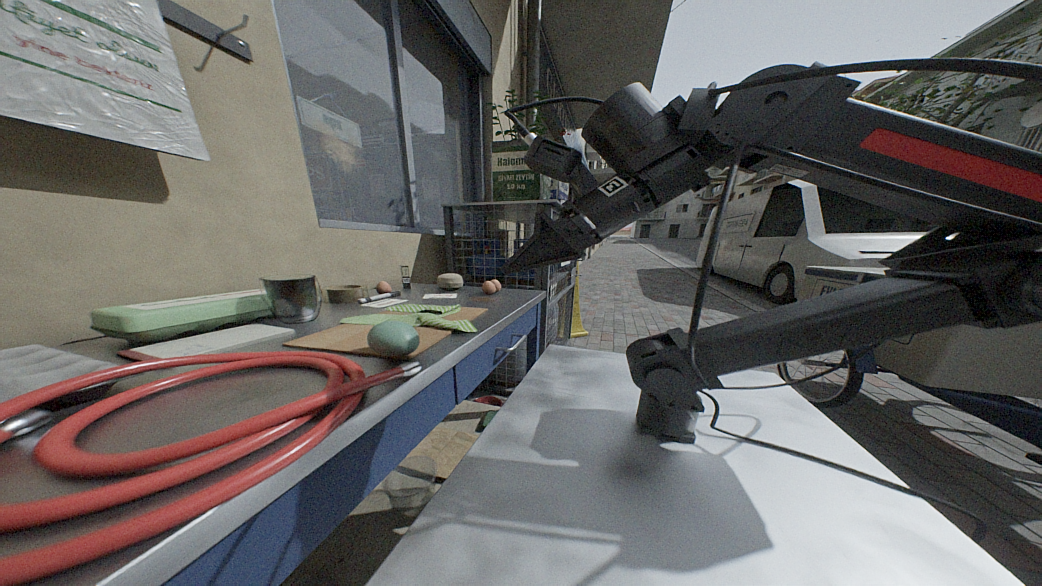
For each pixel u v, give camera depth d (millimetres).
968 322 209
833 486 245
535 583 173
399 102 1157
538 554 189
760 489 241
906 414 1297
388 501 682
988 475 950
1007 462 1009
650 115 216
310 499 234
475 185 1782
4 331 374
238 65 563
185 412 247
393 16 1066
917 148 187
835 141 196
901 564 185
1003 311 198
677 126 224
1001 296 196
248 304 497
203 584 173
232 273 592
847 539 200
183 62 494
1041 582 646
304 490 228
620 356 528
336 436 227
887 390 1512
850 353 1140
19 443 207
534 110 1988
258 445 198
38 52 340
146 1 415
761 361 254
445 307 595
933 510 223
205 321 445
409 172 1243
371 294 827
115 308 408
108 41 385
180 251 517
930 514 220
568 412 349
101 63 381
